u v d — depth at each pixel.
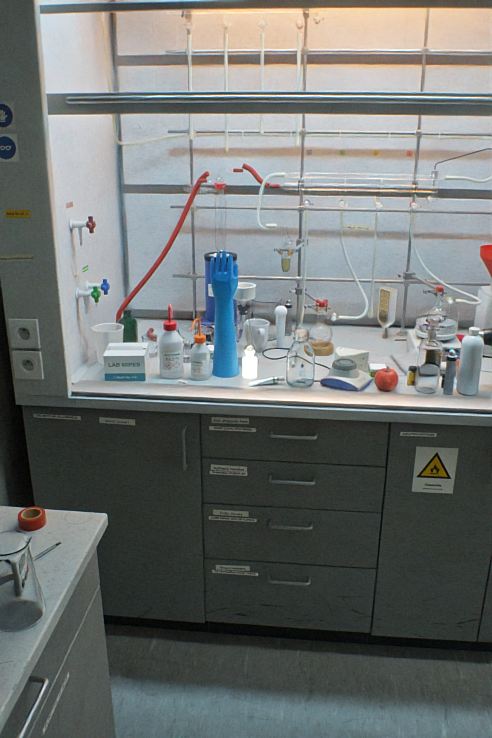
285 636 2.296
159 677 2.133
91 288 2.216
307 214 2.262
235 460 1.998
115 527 2.129
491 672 2.145
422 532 2.017
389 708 2.015
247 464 1.998
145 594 2.211
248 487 2.025
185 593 2.191
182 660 2.203
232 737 1.919
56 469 2.077
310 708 2.018
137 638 2.297
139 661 2.197
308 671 2.158
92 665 1.441
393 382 1.975
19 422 2.241
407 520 2.008
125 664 2.184
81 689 1.371
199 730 1.942
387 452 1.950
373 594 2.115
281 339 2.364
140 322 2.669
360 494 1.993
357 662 2.194
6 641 1.060
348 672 2.153
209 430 1.972
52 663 1.204
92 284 2.215
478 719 1.971
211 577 2.157
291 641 2.286
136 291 2.393
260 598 2.166
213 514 2.072
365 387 2.029
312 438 1.905
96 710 1.479
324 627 2.180
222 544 2.108
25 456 2.298
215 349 2.093
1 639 1.064
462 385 1.964
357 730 1.941
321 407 1.888
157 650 2.244
